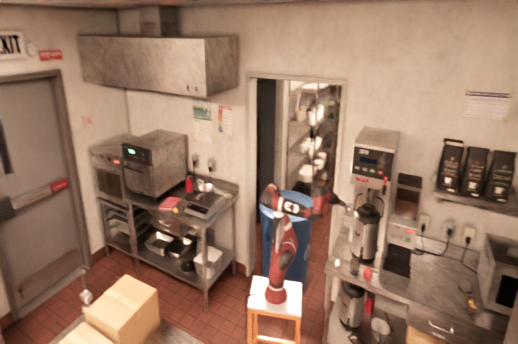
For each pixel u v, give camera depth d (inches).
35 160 140.91
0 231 132.58
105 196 161.09
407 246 98.41
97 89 158.86
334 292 137.69
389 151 91.28
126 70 135.00
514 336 49.27
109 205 161.37
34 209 143.35
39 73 133.10
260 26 124.94
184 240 164.03
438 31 96.07
